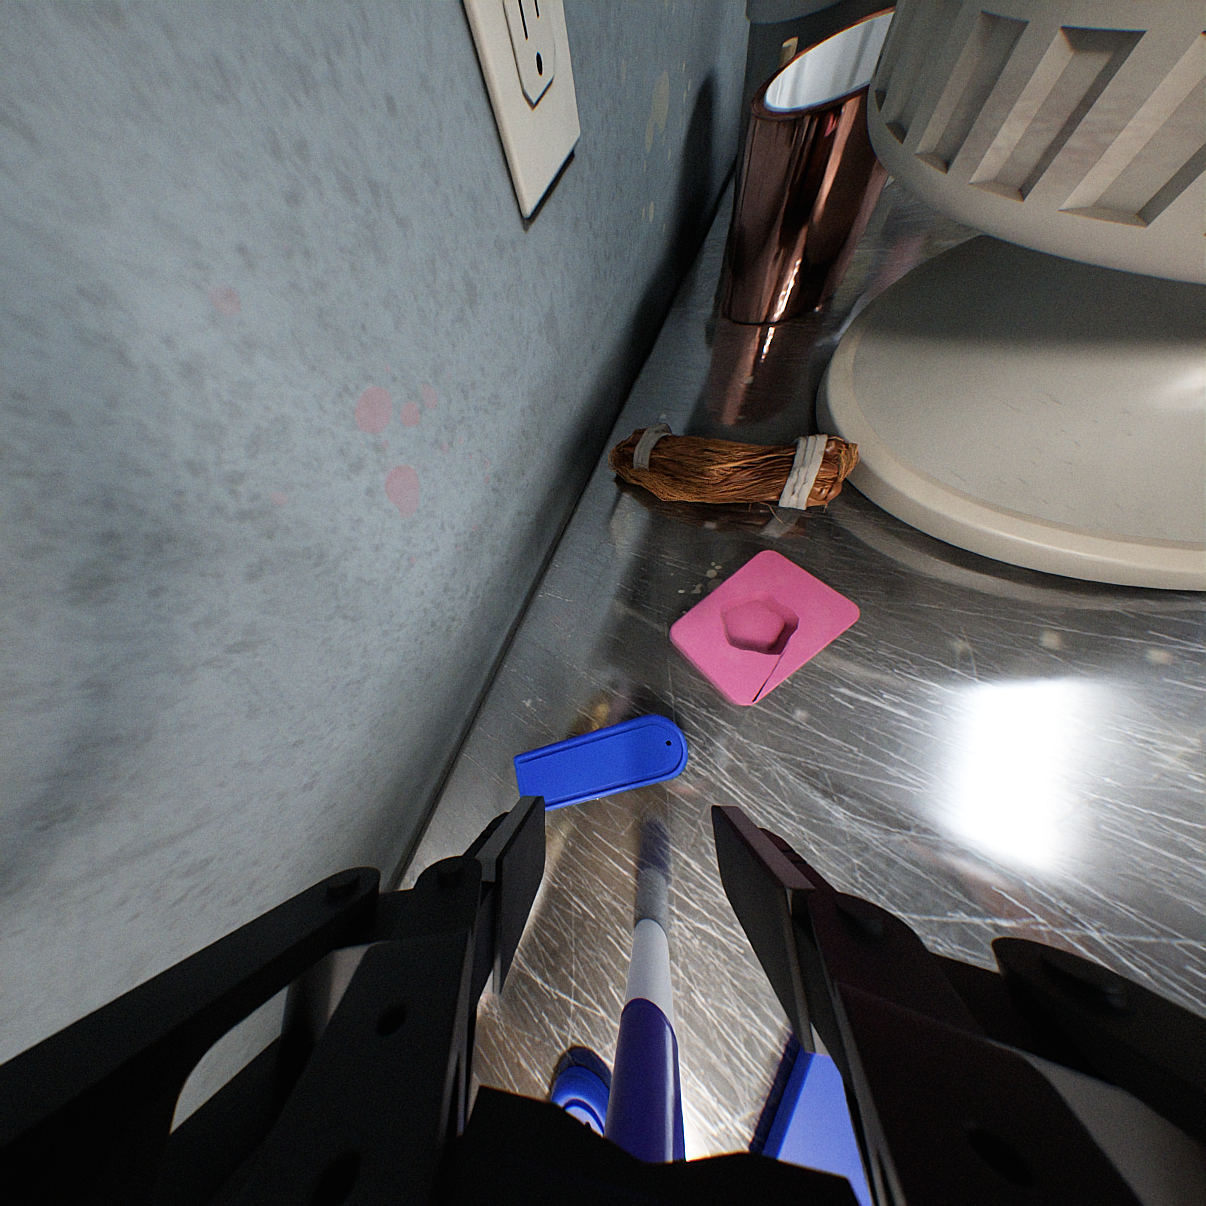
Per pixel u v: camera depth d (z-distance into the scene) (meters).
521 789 0.182
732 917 0.140
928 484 0.149
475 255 0.136
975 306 0.147
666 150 0.244
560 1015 0.149
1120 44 0.056
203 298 0.078
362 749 0.168
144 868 0.104
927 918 0.121
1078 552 0.125
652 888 0.153
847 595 0.166
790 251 0.207
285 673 0.123
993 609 0.144
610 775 0.168
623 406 0.272
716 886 0.145
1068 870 0.114
